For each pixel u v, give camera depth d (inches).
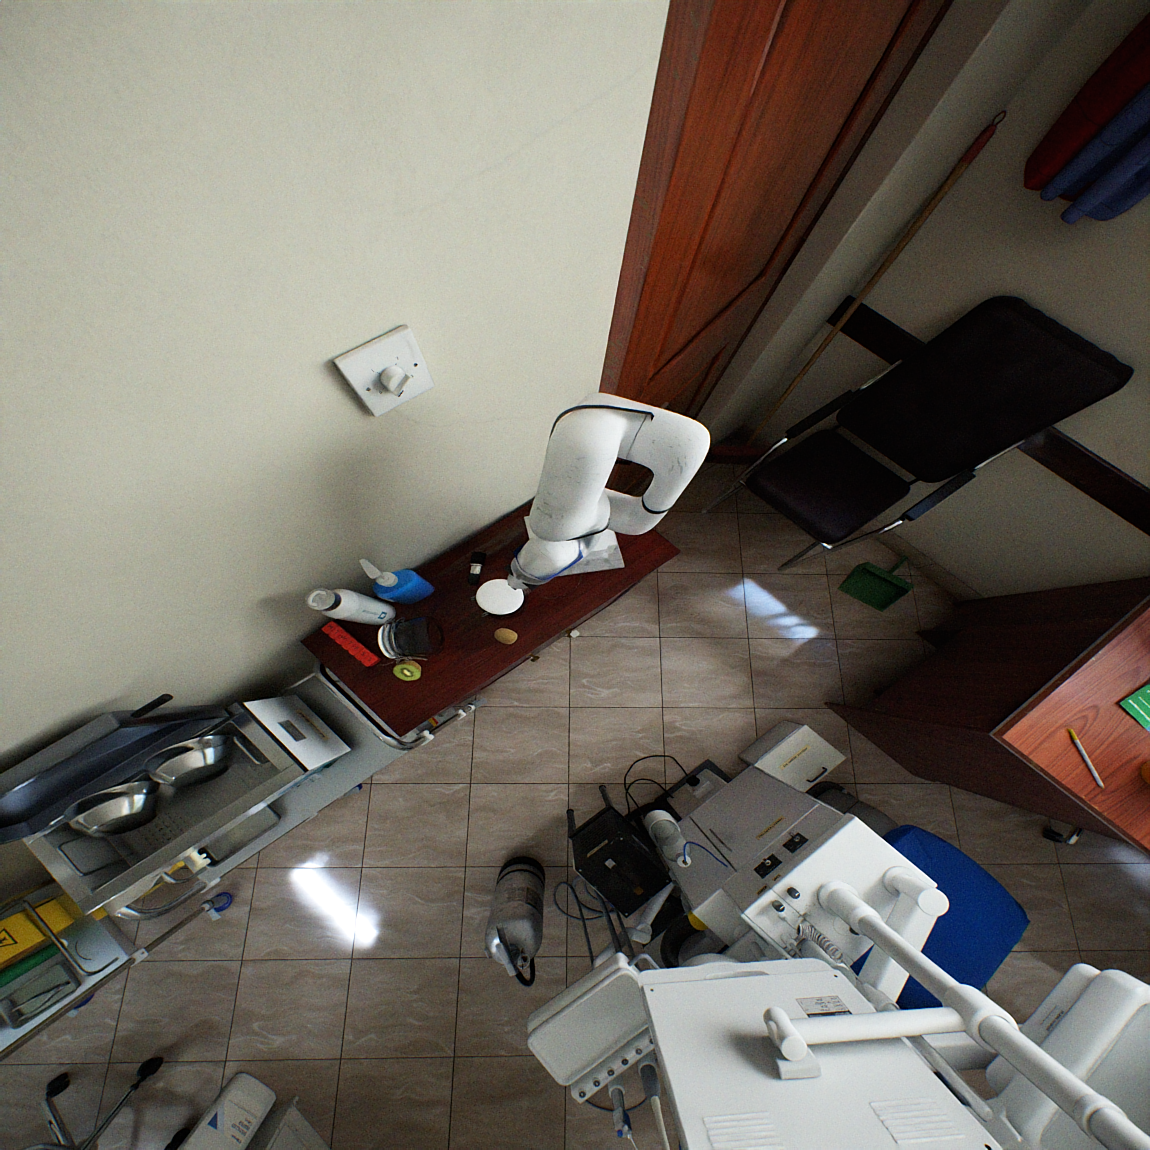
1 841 28.46
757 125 18.84
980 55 25.97
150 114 8.04
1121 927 64.27
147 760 30.38
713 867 43.22
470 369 19.17
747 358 52.92
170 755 30.41
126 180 8.57
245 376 13.48
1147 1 26.66
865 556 77.02
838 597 75.06
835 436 61.11
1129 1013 26.23
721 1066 23.08
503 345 19.06
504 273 15.76
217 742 32.33
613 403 17.94
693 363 40.98
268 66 8.36
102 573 17.07
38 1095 55.84
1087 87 28.98
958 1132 19.51
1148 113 27.23
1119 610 48.66
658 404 42.21
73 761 27.18
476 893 62.76
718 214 22.27
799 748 63.01
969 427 49.24
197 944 60.24
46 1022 39.49
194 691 32.32
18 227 8.30
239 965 59.82
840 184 34.21
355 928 61.31
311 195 10.49
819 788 67.13
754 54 14.94
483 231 13.87
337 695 35.56
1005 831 66.93
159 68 7.66
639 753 67.99
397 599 32.13
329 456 18.78
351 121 9.75
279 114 9.00
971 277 42.03
